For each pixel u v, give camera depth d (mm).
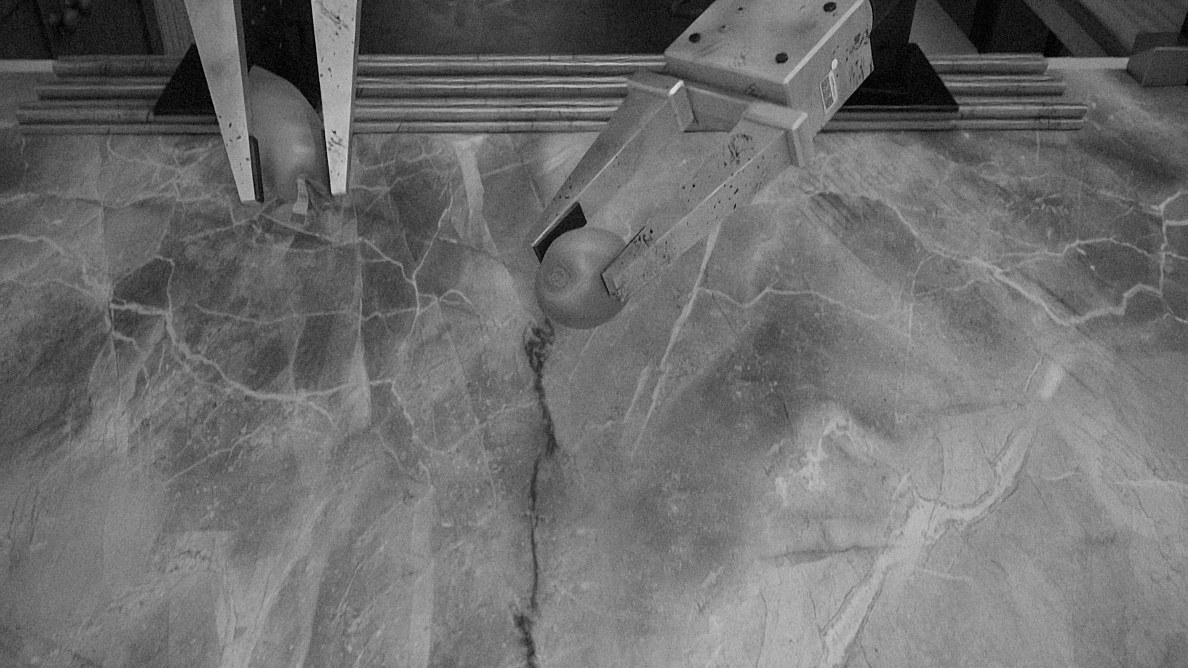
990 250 778
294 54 946
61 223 787
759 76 521
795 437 623
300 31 1026
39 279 732
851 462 608
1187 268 764
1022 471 604
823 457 611
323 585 535
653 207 816
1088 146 902
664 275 747
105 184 830
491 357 675
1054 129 925
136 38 1993
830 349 687
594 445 615
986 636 518
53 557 547
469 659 503
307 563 546
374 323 700
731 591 536
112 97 924
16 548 551
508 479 594
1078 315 719
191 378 655
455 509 576
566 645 510
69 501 576
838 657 507
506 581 539
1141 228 804
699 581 541
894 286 741
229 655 503
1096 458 613
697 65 545
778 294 732
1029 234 795
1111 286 745
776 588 538
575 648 509
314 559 548
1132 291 741
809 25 534
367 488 587
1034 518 577
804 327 704
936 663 506
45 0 1614
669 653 508
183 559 547
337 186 555
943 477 600
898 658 507
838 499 586
